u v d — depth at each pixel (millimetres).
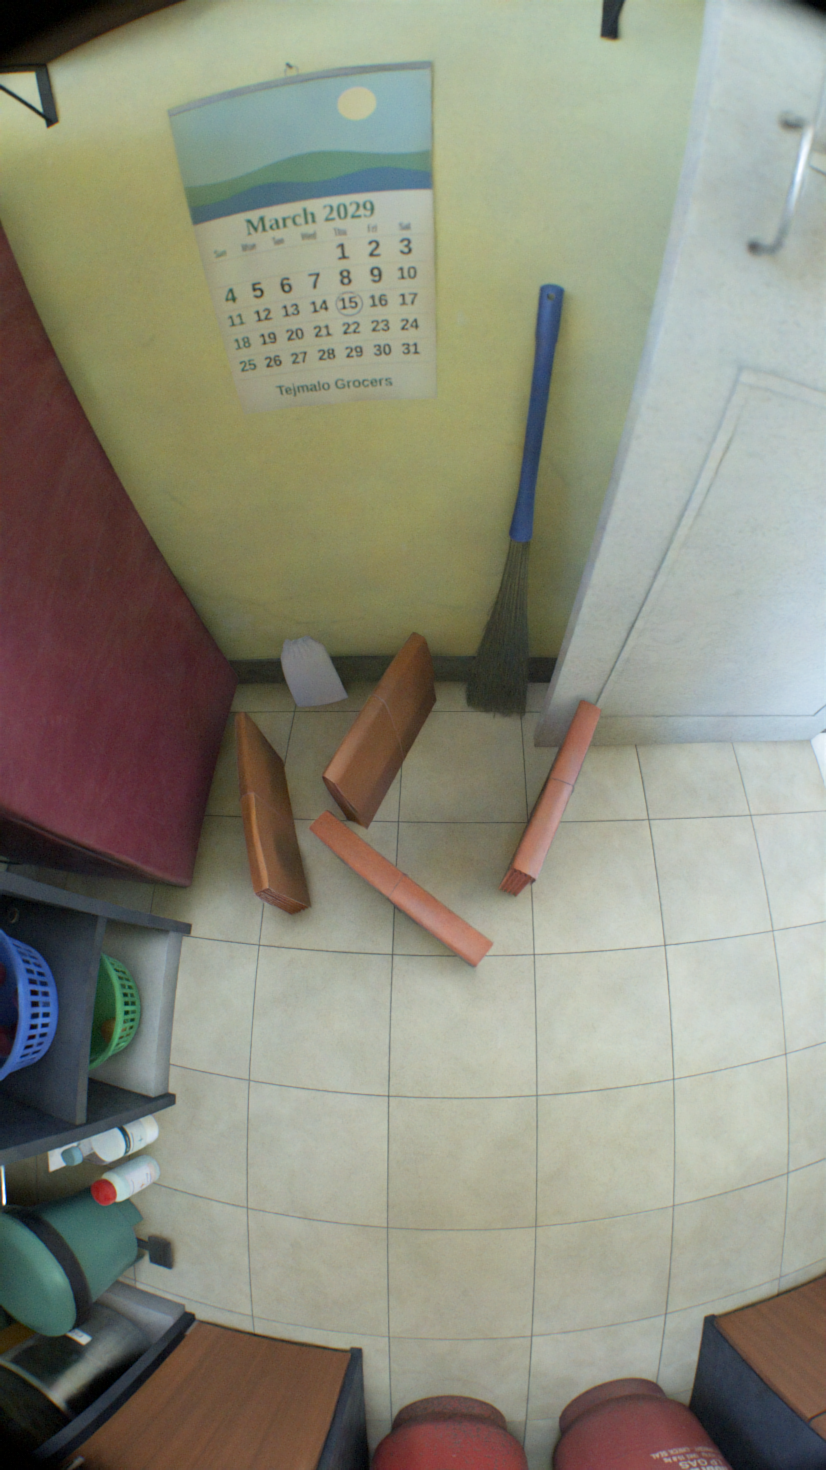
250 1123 720
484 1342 484
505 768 1098
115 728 630
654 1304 506
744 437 405
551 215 329
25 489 390
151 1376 252
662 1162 676
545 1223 628
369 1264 582
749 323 289
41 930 605
